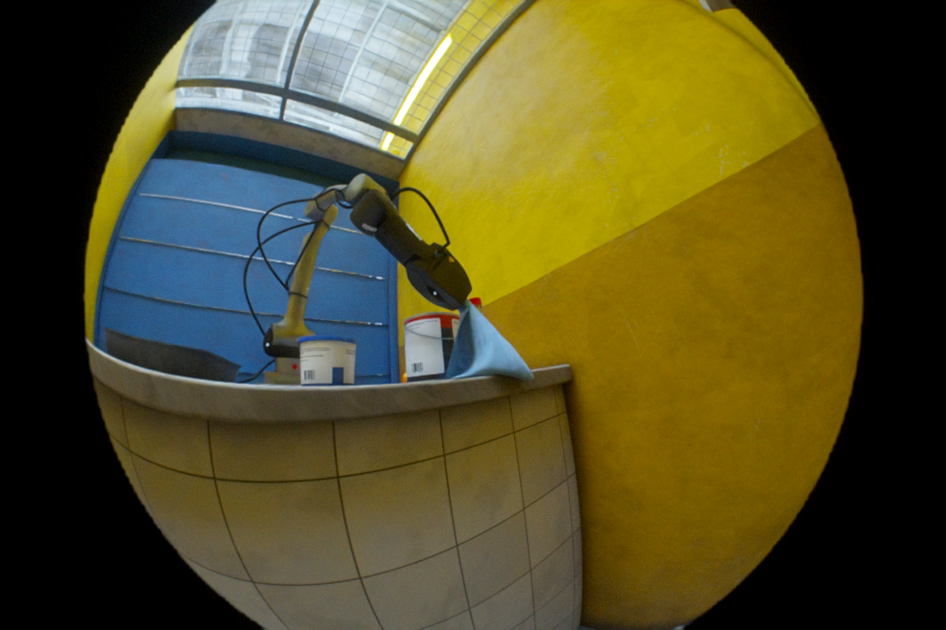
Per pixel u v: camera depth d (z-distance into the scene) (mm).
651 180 422
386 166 1826
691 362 338
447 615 188
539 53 719
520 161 759
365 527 211
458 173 1094
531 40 762
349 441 248
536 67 729
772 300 229
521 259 711
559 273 599
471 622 194
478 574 253
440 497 283
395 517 238
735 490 201
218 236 937
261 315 1023
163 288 663
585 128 560
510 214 772
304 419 206
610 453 425
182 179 782
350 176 1733
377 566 192
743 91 207
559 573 328
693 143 340
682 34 276
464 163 1062
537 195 685
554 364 577
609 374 464
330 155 1599
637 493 354
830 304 115
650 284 419
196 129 873
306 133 1361
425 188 1404
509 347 402
